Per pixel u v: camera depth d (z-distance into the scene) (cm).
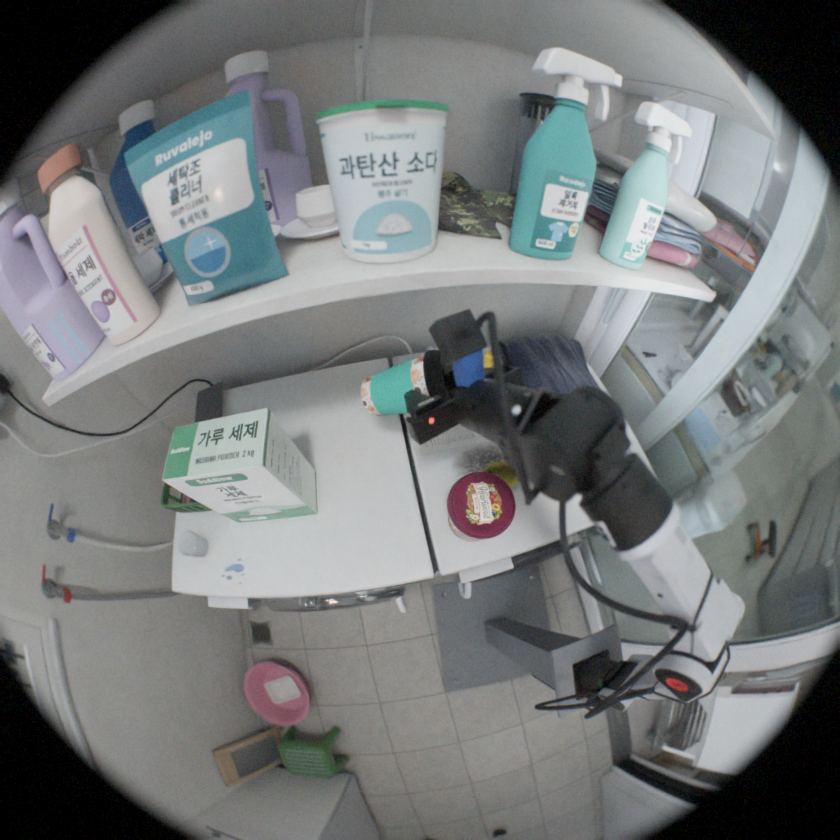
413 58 22.9
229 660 76.0
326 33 14.1
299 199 26.6
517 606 106.2
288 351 76.3
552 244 24.7
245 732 54.5
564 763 51.3
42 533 20.8
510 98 30.8
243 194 15.6
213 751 31.8
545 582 112.6
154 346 21.1
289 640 96.3
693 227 26.5
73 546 30.4
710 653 7.9
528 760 57.0
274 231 30.5
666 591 12.3
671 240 25.1
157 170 10.5
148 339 20.3
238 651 85.1
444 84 28.4
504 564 53.6
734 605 9.4
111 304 16.4
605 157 26.6
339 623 103.4
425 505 53.5
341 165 16.7
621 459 15.4
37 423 25.6
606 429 16.0
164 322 21.8
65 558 26.0
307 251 27.9
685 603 10.9
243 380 80.3
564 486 16.2
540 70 10.2
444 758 62.7
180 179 12.0
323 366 79.3
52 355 15.0
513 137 38.8
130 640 35.7
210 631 74.7
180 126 8.7
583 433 15.8
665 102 18.0
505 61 23.1
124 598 38.1
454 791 48.7
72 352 17.3
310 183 33.4
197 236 16.3
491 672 88.7
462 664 91.8
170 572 67.9
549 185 19.4
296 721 65.4
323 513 52.1
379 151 15.4
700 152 21.3
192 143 10.4
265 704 71.3
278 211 33.1
